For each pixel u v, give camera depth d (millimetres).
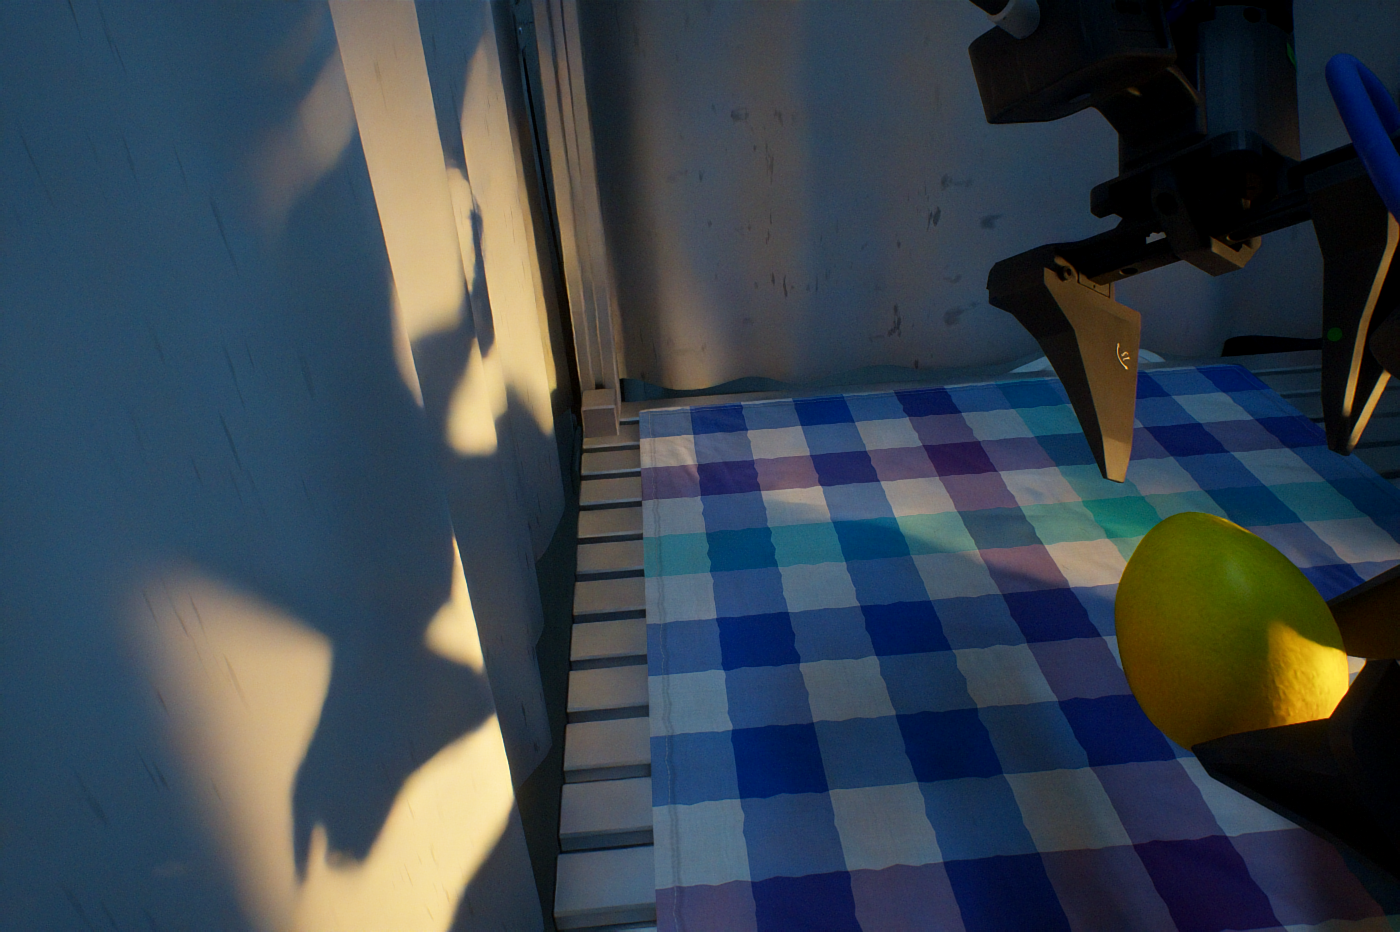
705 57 658
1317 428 688
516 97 637
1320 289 789
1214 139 302
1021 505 623
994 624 528
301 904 202
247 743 184
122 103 155
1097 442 341
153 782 139
